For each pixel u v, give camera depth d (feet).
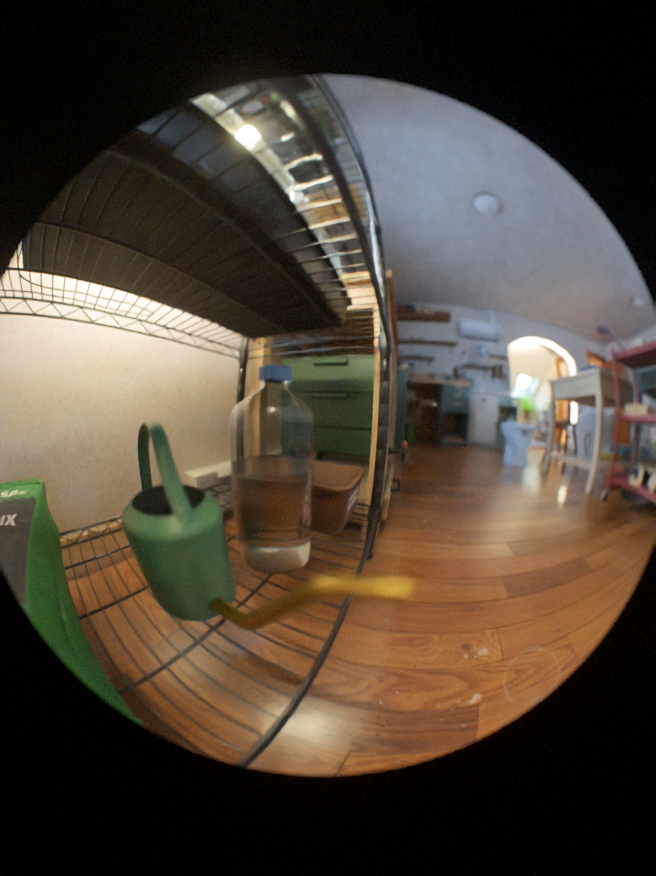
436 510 2.300
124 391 1.036
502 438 7.533
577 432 3.672
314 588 0.211
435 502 2.550
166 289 0.658
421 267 6.479
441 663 0.391
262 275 0.702
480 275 5.603
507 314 7.550
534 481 2.723
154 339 1.212
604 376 1.078
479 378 8.764
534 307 5.700
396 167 1.945
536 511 1.636
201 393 1.794
